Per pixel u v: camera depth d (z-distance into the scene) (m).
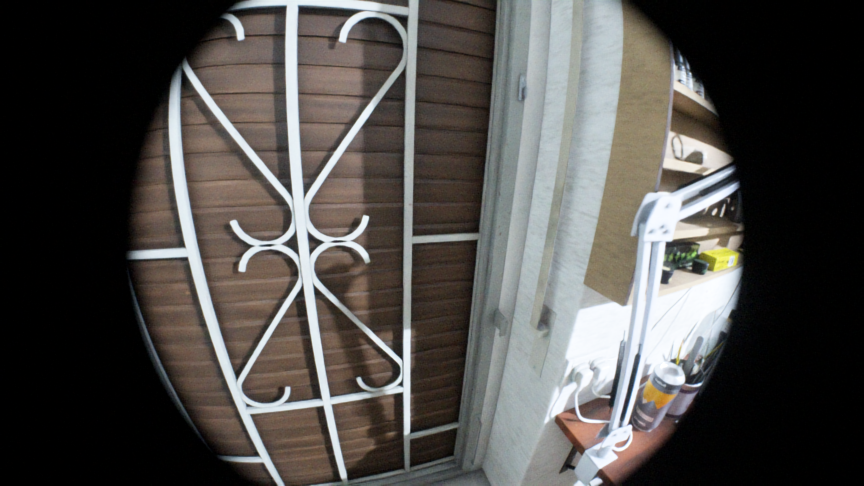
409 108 0.466
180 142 0.376
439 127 0.515
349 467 0.735
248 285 0.494
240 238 0.465
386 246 0.556
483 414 0.734
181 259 0.444
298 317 0.548
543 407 0.542
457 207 0.577
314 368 0.596
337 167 0.481
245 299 0.500
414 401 0.718
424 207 0.555
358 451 0.720
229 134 0.410
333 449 0.691
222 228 0.450
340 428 0.673
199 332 0.487
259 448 0.592
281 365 0.566
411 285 0.607
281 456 0.648
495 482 0.749
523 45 0.450
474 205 0.588
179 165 0.380
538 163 0.531
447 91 0.497
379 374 0.655
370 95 0.461
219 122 0.400
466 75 0.498
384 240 0.550
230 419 0.570
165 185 0.398
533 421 0.575
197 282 0.442
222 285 0.478
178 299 0.457
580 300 0.449
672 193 0.284
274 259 0.495
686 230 0.364
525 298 0.597
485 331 0.630
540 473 0.638
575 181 0.444
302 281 0.507
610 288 0.381
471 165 0.558
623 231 0.357
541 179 0.526
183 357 0.490
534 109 0.496
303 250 0.486
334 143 0.467
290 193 0.470
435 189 0.550
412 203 0.521
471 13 0.463
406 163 0.494
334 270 0.538
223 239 0.456
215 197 0.432
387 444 0.745
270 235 0.480
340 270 0.542
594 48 0.374
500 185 0.525
